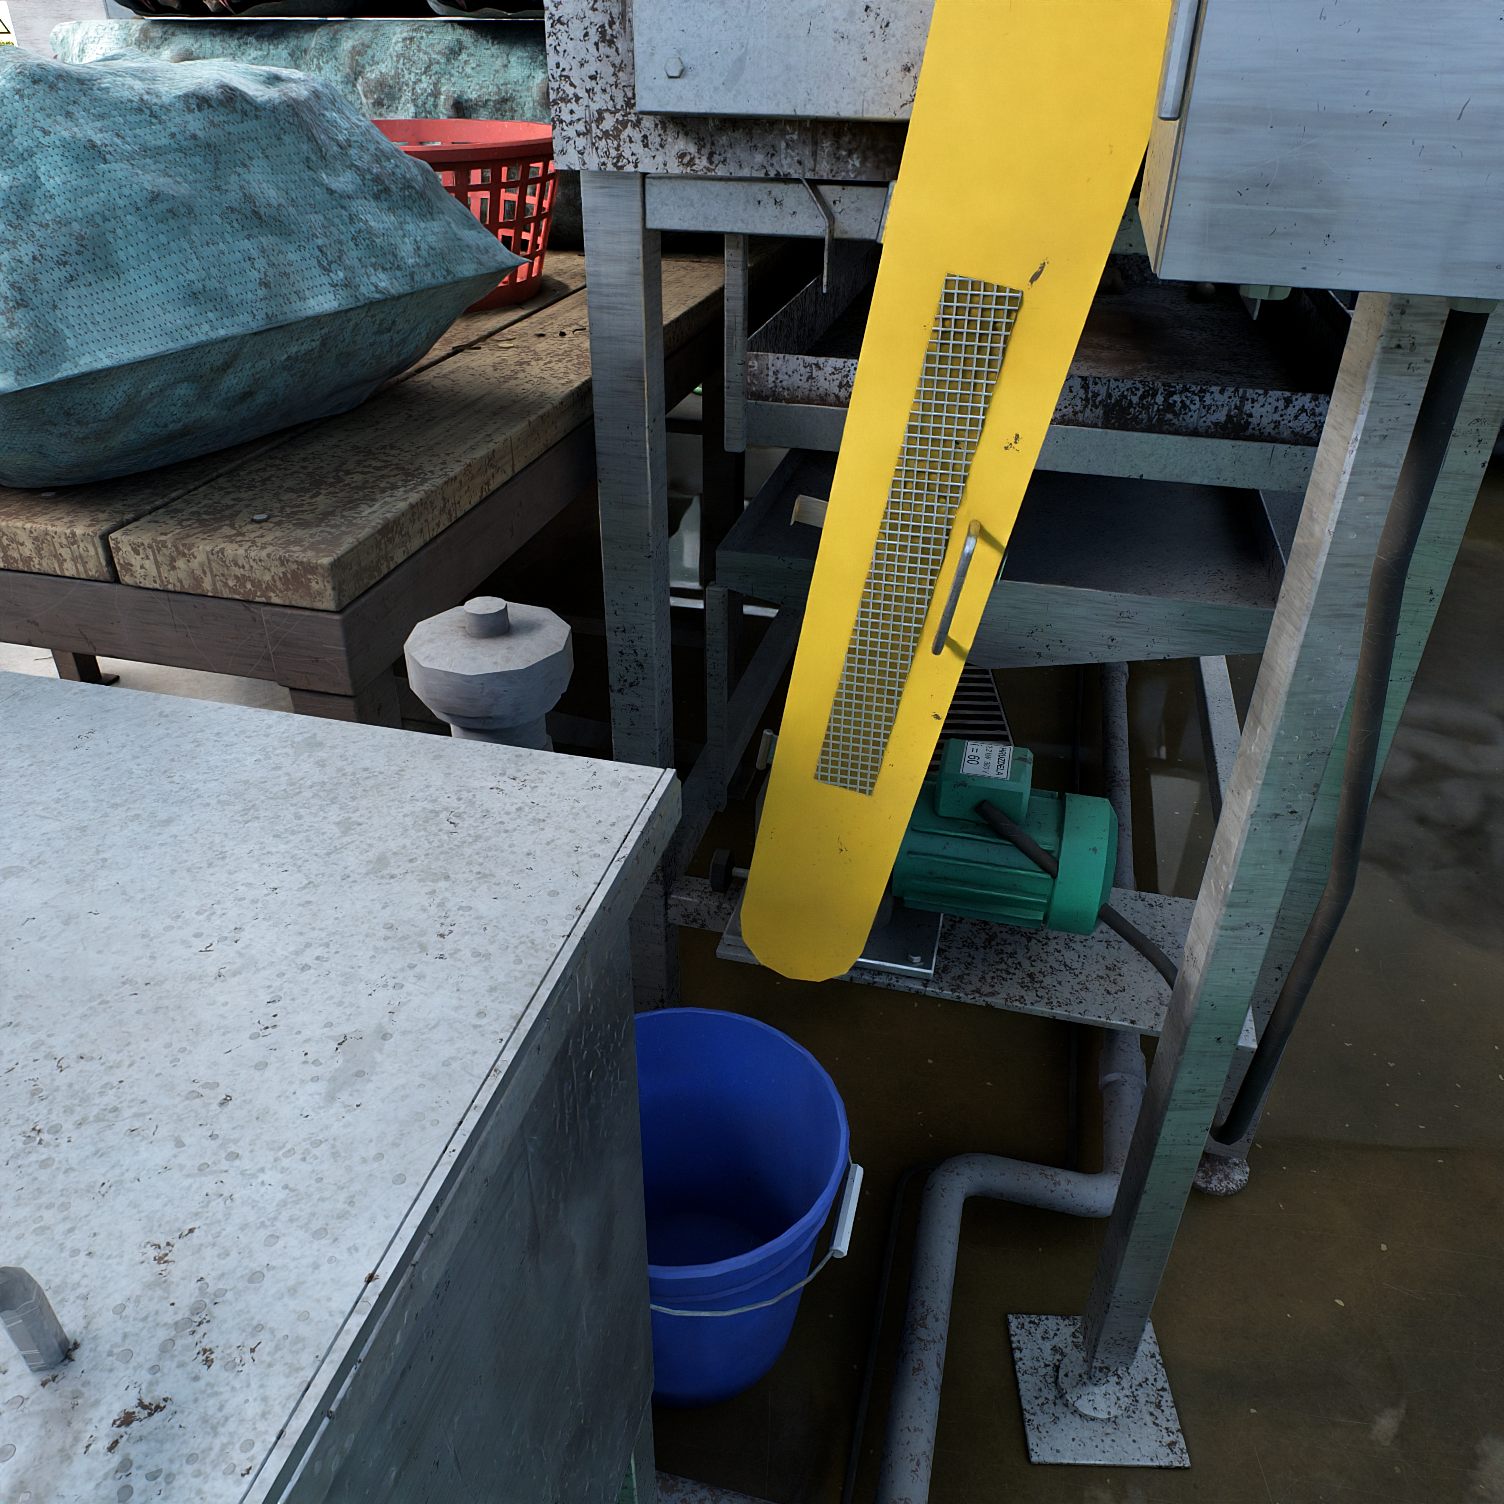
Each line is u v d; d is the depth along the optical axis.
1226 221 0.395
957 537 0.847
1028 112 0.701
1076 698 2.206
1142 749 2.054
